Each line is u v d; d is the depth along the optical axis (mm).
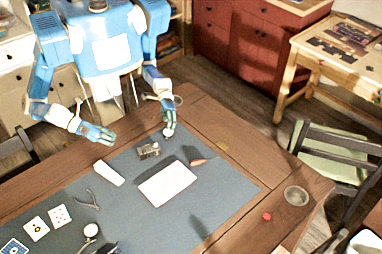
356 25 2271
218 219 1308
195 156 1526
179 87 1868
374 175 1632
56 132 2669
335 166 1856
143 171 1467
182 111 1733
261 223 1297
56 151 2533
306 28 2359
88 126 1264
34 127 2706
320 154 1662
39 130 2684
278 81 2687
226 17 2780
